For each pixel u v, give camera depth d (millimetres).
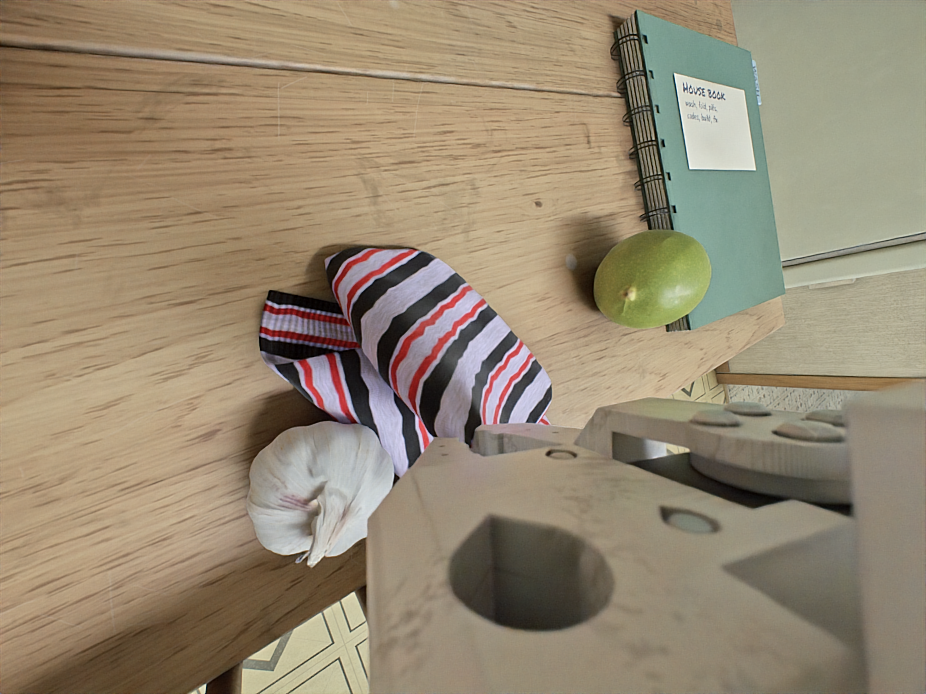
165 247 125
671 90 249
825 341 1331
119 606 117
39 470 109
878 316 1196
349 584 152
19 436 107
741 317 325
